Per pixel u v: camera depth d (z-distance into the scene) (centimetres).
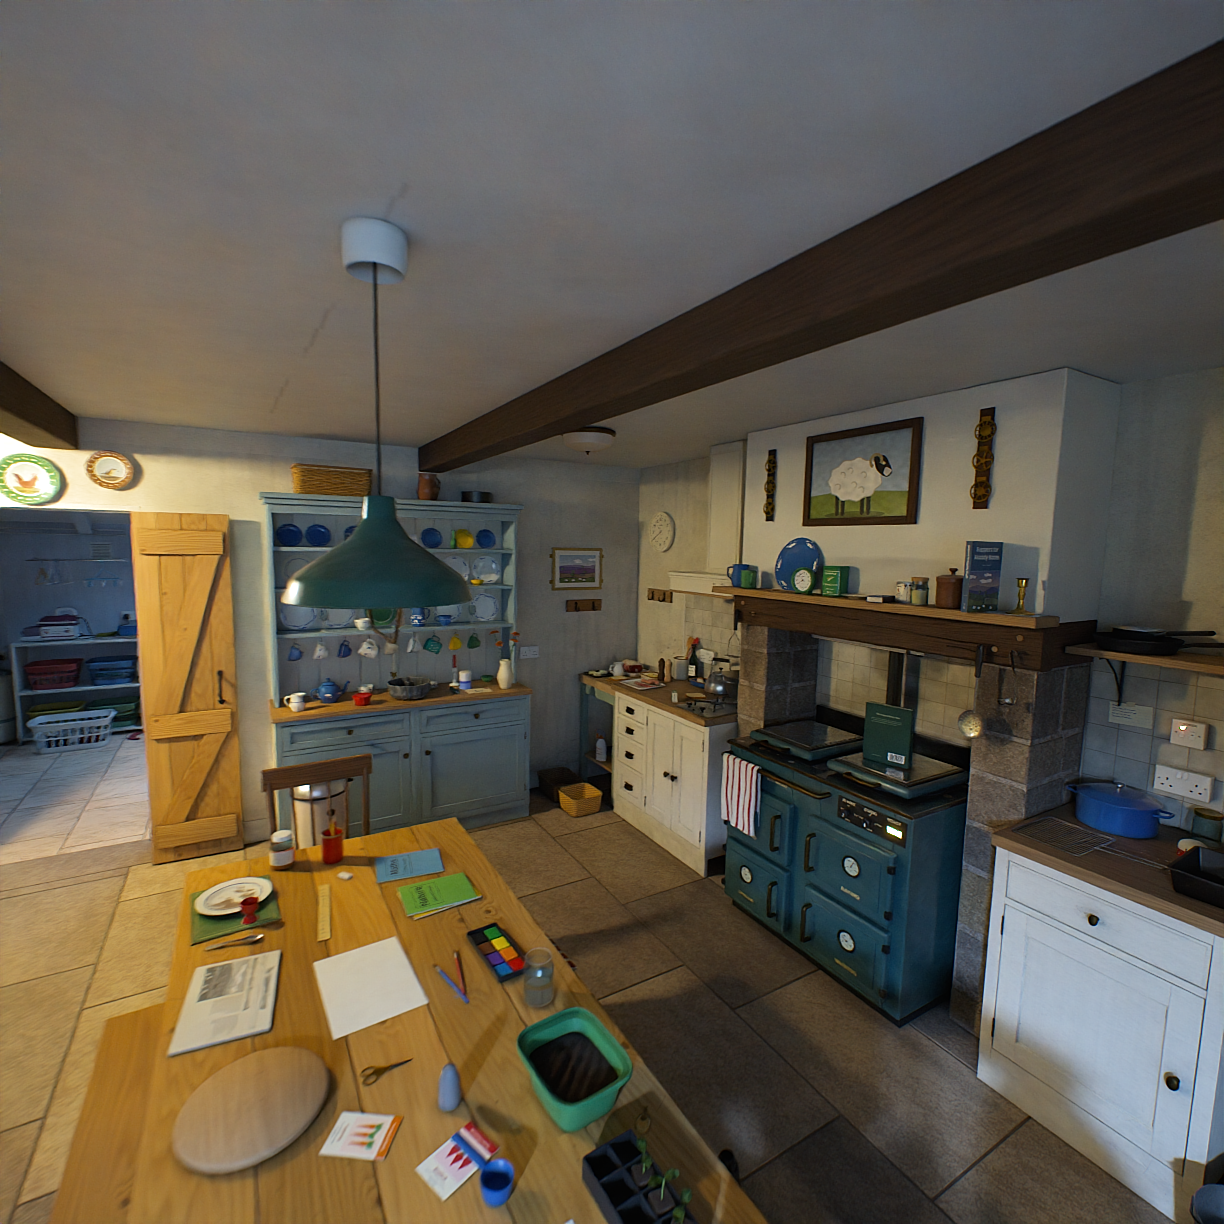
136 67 81.2
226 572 352.8
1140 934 177.4
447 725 388.2
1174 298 148.3
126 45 77.6
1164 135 78.4
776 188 106.1
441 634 425.2
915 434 247.5
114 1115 150.9
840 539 283.2
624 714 416.7
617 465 476.8
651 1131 117.2
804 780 273.1
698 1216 102.4
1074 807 230.7
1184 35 73.2
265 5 71.4
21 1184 178.3
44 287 153.9
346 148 97.3
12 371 230.2
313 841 256.3
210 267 141.0
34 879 335.5
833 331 131.4
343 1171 108.7
